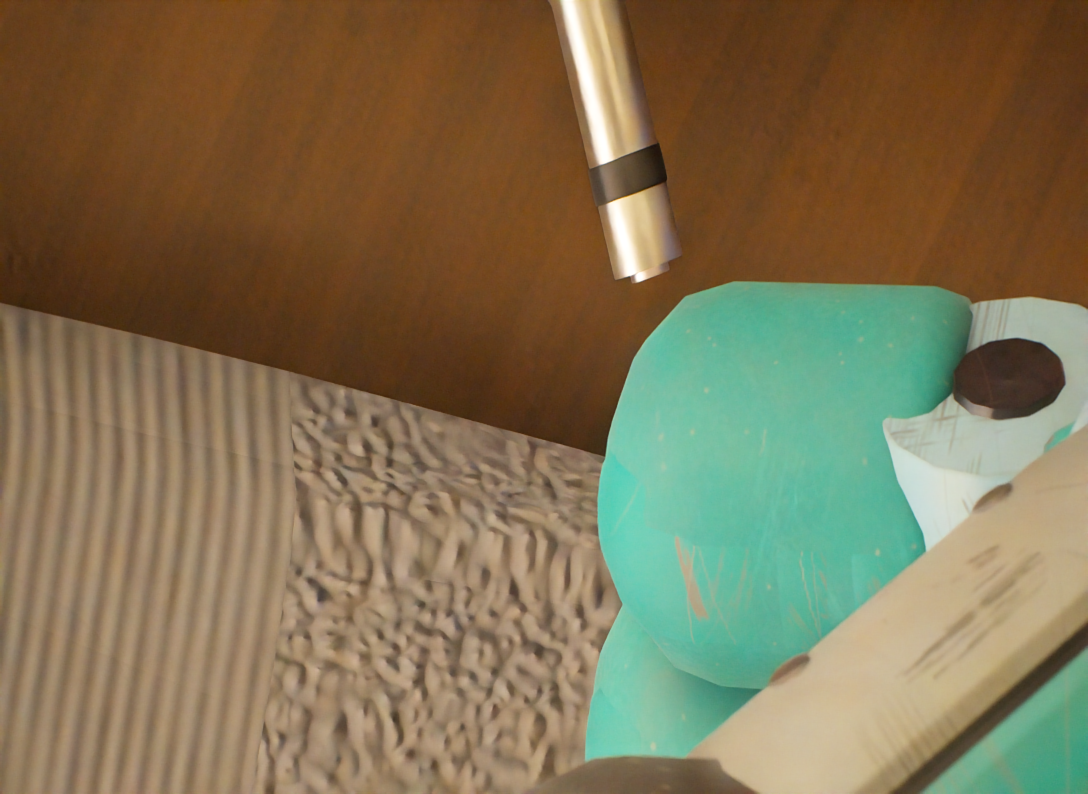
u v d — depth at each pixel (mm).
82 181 330
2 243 331
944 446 199
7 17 326
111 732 326
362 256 334
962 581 147
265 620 325
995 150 336
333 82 330
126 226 332
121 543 323
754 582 205
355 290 335
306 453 324
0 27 326
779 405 204
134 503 322
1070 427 197
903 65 333
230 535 324
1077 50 334
